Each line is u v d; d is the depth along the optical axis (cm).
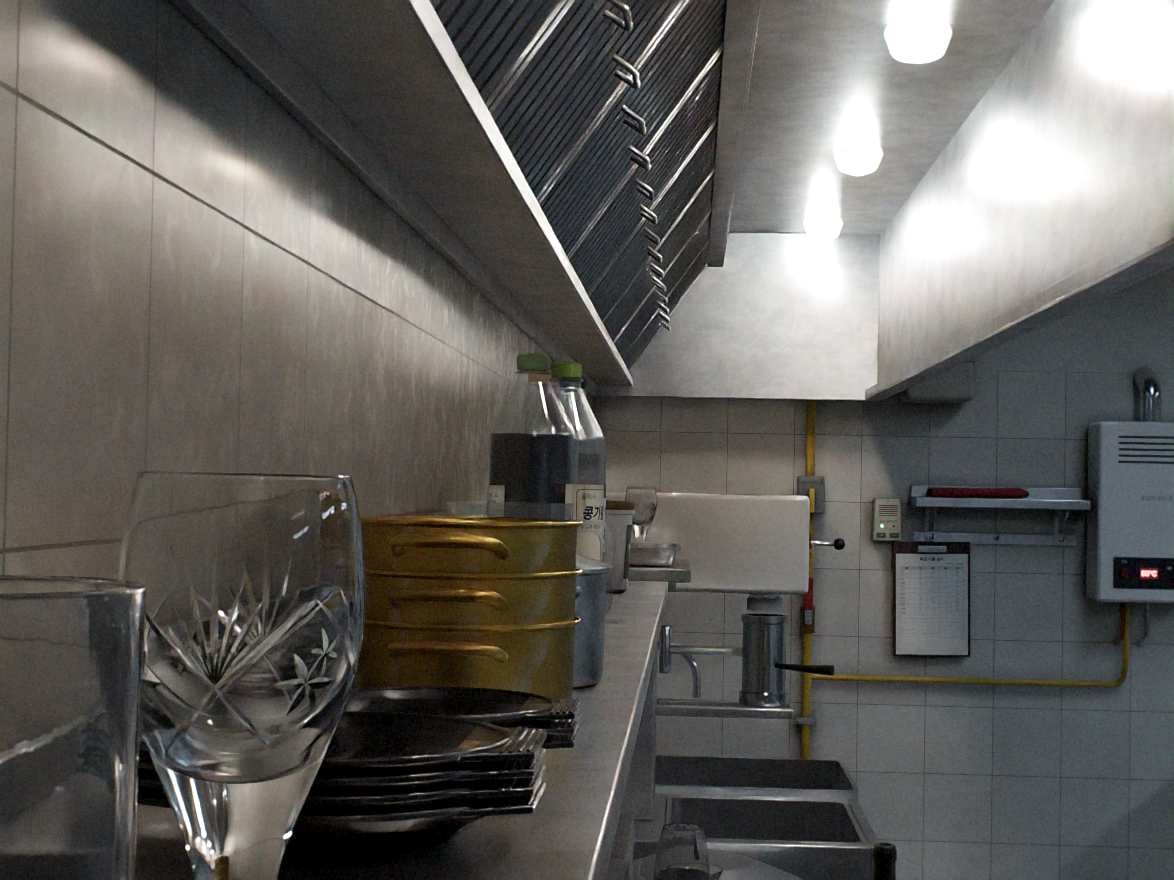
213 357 111.7
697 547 436.0
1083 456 534.5
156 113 99.0
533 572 120.3
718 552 435.7
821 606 537.6
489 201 189.2
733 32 257.3
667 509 436.6
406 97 138.8
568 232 255.8
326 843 77.4
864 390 527.2
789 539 434.8
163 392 101.3
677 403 541.6
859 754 535.9
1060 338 535.7
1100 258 223.9
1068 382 535.3
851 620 537.0
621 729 121.3
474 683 118.4
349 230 154.8
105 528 91.7
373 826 76.7
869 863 411.5
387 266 174.3
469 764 79.9
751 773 531.2
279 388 129.7
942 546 531.4
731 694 538.5
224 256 113.9
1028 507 521.1
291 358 133.4
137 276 96.2
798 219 502.5
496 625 118.9
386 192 166.3
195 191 107.0
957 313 369.5
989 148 332.9
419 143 157.6
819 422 539.1
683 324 530.7
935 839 534.0
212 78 110.3
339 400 151.8
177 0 100.6
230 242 115.3
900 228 475.4
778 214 494.1
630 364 519.5
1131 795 531.1
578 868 77.0
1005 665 534.2
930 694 535.2
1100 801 531.6
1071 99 260.5
